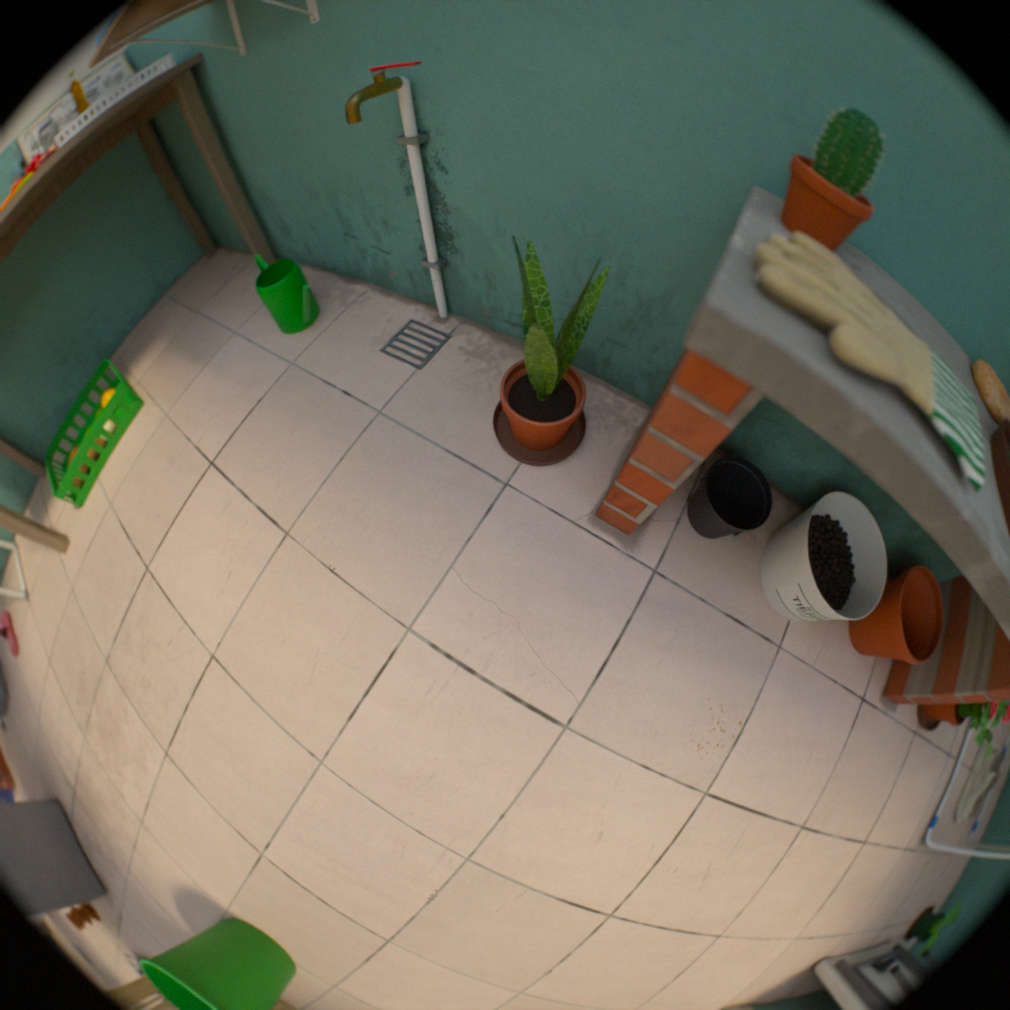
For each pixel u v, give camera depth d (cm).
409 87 33.3
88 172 35.4
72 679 53.8
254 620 62.1
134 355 88.8
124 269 76.3
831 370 18.5
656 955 37.4
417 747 55.5
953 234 13.4
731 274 21.1
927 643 42.9
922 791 40.9
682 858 46.6
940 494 16.5
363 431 74.2
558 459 68.7
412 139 41.8
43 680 51.7
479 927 42.7
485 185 48.7
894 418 17.5
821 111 14.7
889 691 51.4
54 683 52.3
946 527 17.5
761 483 58.3
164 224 80.2
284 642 60.9
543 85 29.0
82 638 58.1
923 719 48.5
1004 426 16.4
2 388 45.9
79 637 58.1
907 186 14.3
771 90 16.3
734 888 42.4
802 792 48.5
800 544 51.3
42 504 71.3
